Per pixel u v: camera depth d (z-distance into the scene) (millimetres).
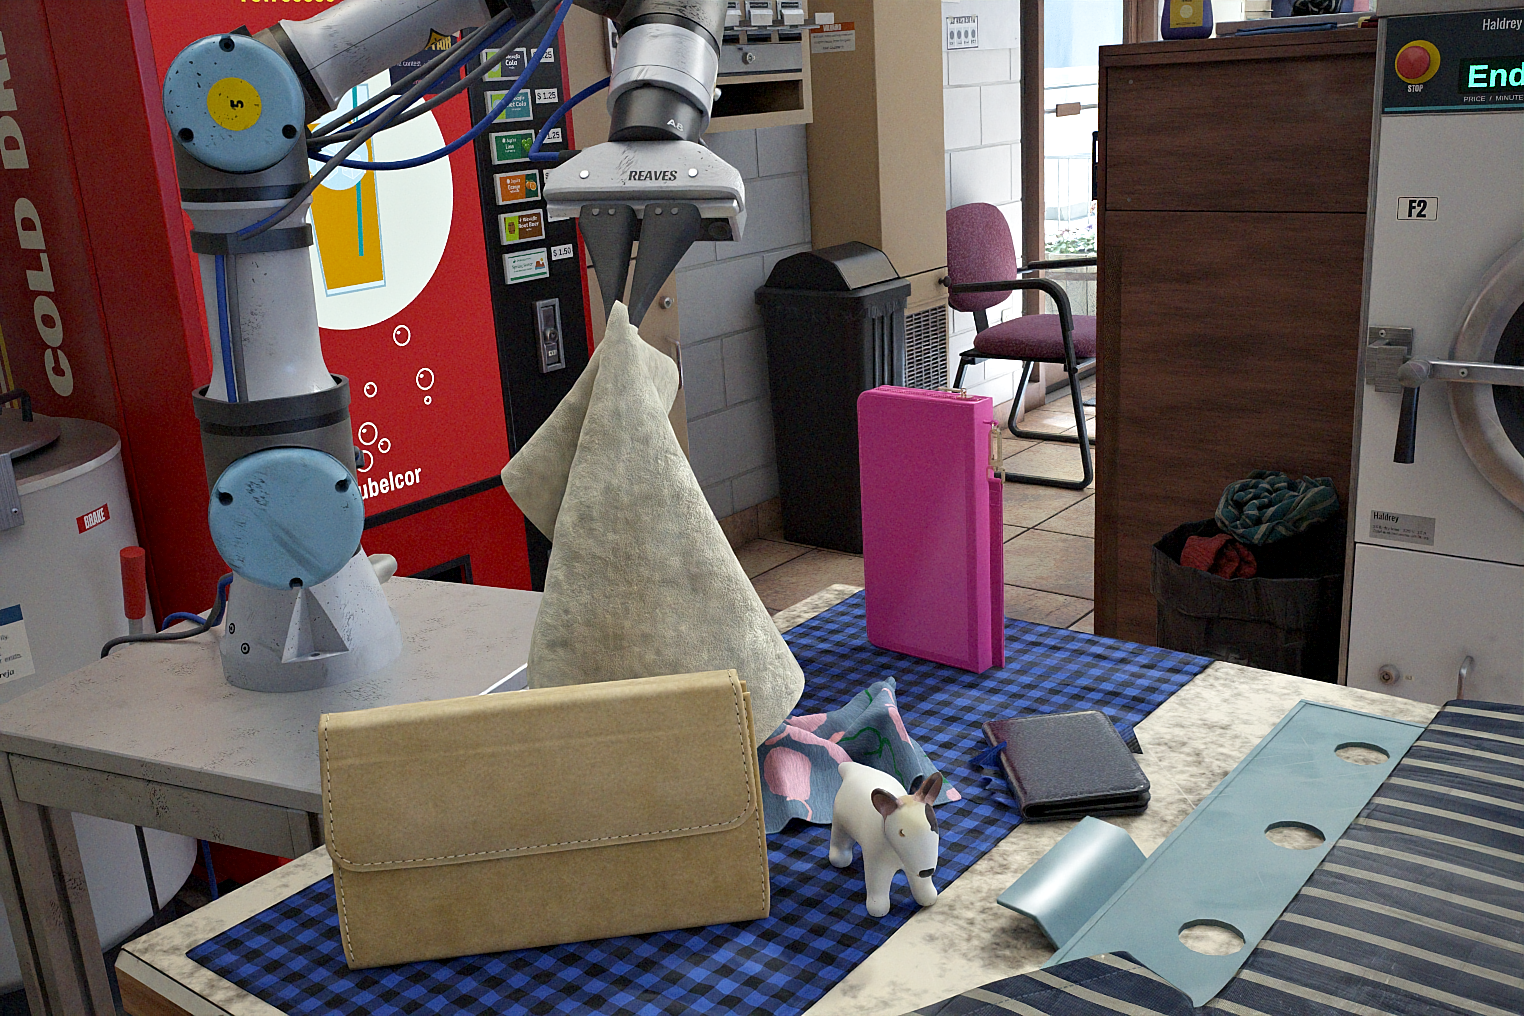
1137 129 2787
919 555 1035
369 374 2283
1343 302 2637
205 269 863
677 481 821
